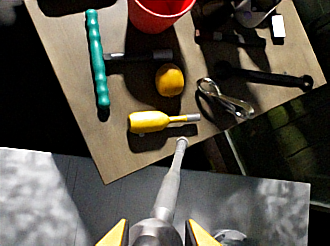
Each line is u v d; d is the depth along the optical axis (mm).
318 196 1477
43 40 460
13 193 541
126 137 480
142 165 483
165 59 498
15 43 1162
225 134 1233
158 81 473
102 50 469
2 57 1143
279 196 692
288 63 583
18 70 1159
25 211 543
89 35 464
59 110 1181
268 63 570
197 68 528
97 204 579
